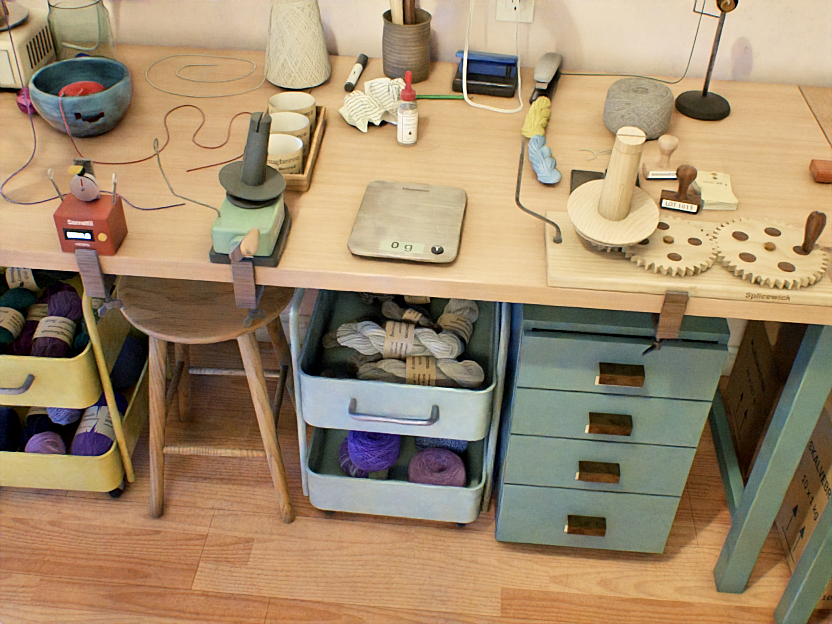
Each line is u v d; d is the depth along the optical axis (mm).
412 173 1442
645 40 1729
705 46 1727
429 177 1434
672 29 1712
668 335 1251
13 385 1608
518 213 1362
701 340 1472
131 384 2001
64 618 1660
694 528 1862
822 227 1213
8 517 1831
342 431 1928
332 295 1864
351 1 1726
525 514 1687
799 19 1680
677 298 1211
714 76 1763
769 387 1859
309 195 1384
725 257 1235
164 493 1892
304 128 1437
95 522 1829
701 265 1222
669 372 1443
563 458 1585
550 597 1728
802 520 1744
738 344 2175
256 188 1244
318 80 1649
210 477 1929
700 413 1494
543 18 1718
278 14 1580
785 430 1462
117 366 1961
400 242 1263
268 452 1743
